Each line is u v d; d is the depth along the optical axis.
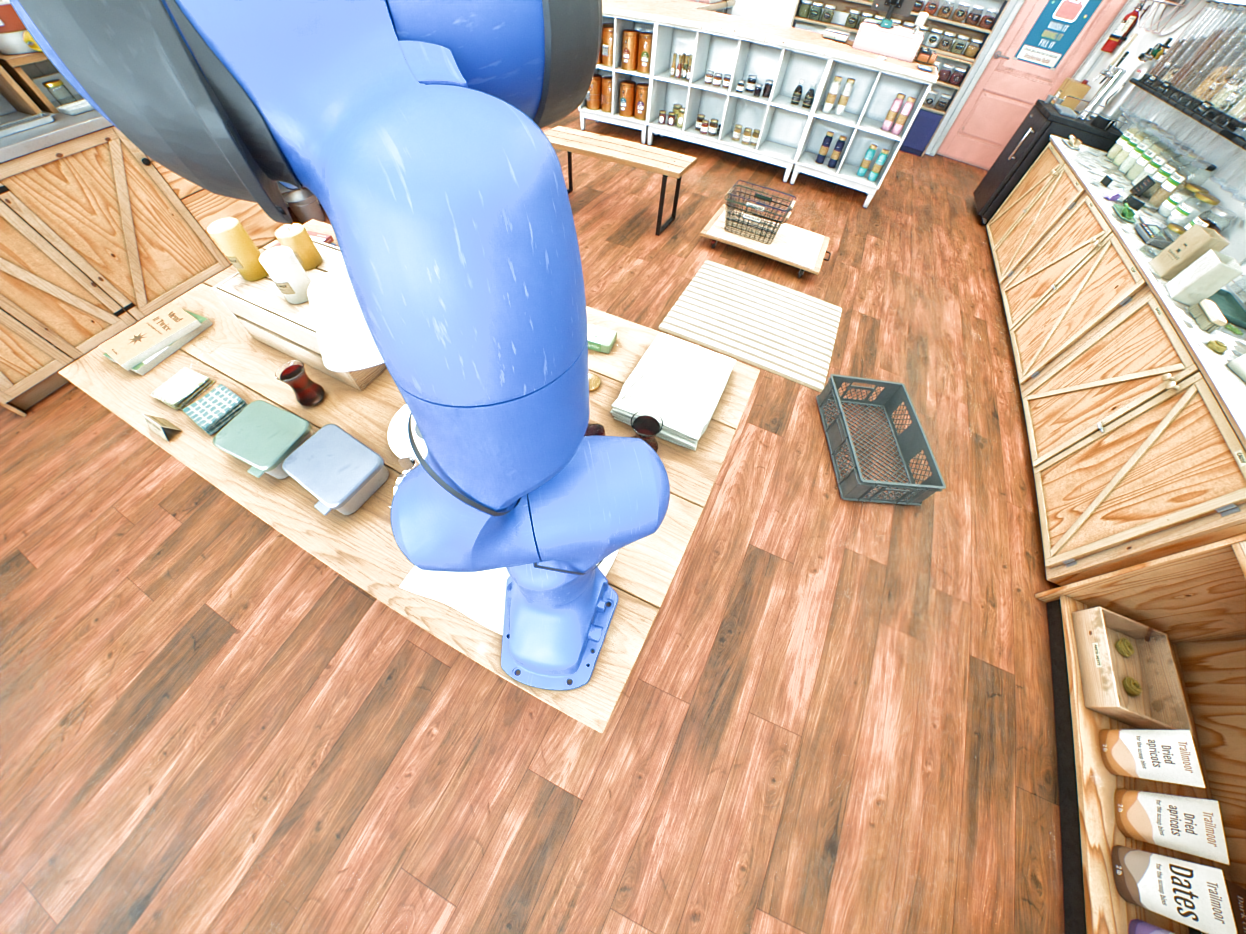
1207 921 0.774
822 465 1.784
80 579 1.280
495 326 0.154
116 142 1.547
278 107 0.116
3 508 1.391
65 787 0.971
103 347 0.837
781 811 1.103
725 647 1.353
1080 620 1.329
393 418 0.801
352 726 1.140
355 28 0.116
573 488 0.328
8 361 1.515
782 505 1.662
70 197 1.497
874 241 2.989
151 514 1.436
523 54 0.152
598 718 0.564
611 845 1.039
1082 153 2.503
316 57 0.115
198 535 1.410
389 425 0.791
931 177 3.973
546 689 0.580
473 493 0.251
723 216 2.754
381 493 0.728
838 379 1.873
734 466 1.748
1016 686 1.317
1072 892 0.984
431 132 0.114
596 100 3.603
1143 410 1.354
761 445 1.818
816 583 1.492
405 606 0.626
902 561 1.559
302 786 1.045
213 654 1.202
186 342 0.905
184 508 1.462
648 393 0.846
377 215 0.119
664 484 0.359
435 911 0.930
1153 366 1.380
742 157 3.717
